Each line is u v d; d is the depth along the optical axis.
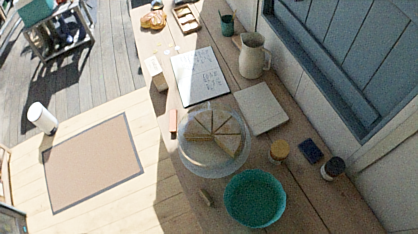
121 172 1.477
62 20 1.783
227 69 1.081
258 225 0.735
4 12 1.884
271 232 0.732
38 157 1.304
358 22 0.635
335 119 0.832
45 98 1.608
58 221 1.109
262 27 1.065
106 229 1.223
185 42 1.129
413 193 0.609
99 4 2.412
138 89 1.896
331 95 0.834
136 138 1.655
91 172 1.407
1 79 1.504
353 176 0.864
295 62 0.926
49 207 1.134
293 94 1.047
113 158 1.517
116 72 1.941
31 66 1.724
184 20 1.205
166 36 1.130
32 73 1.687
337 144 0.882
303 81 0.928
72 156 1.420
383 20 0.560
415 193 0.602
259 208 0.769
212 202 0.737
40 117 1.286
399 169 0.631
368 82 0.696
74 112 1.625
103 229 1.215
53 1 1.599
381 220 0.799
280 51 1.001
